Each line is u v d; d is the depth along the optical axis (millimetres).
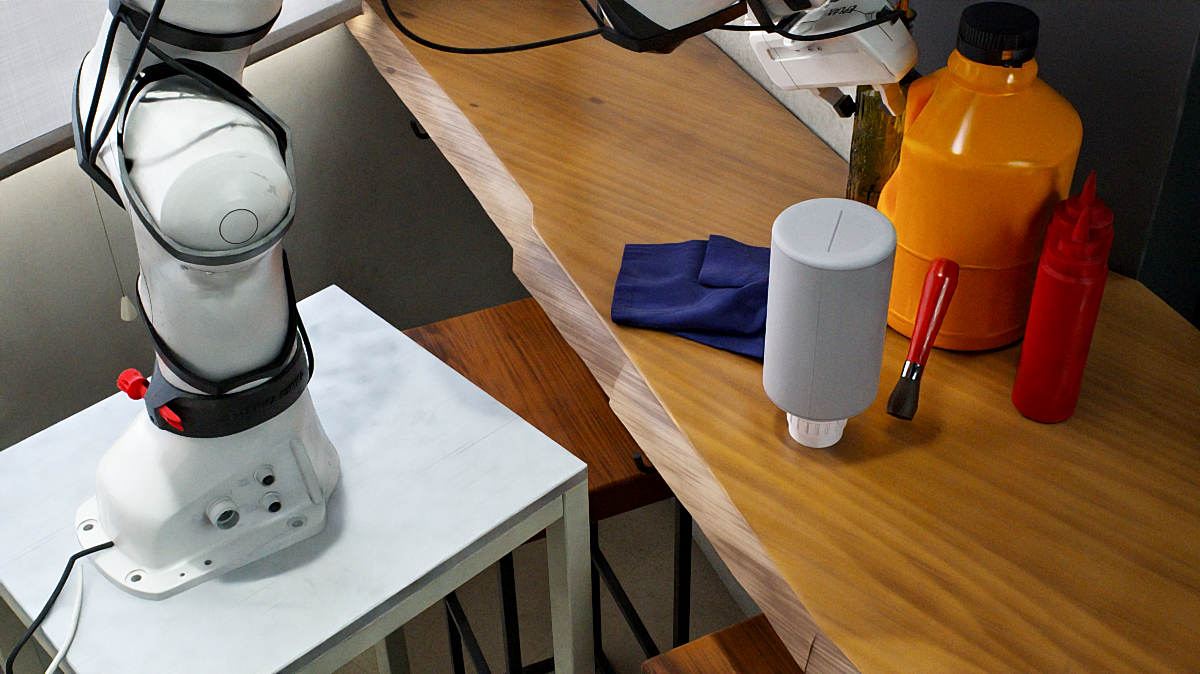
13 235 1720
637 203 1542
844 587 1101
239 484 1142
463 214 2374
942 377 1300
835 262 1080
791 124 1673
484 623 2308
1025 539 1138
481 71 1793
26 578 1149
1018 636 1060
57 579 1147
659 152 1627
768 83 1743
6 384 1795
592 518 1544
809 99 1657
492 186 1612
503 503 1207
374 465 1247
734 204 1538
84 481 1238
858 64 1304
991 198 1217
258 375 1104
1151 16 1280
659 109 1707
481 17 1917
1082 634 1060
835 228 1118
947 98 1227
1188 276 1595
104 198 1802
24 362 1804
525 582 2376
